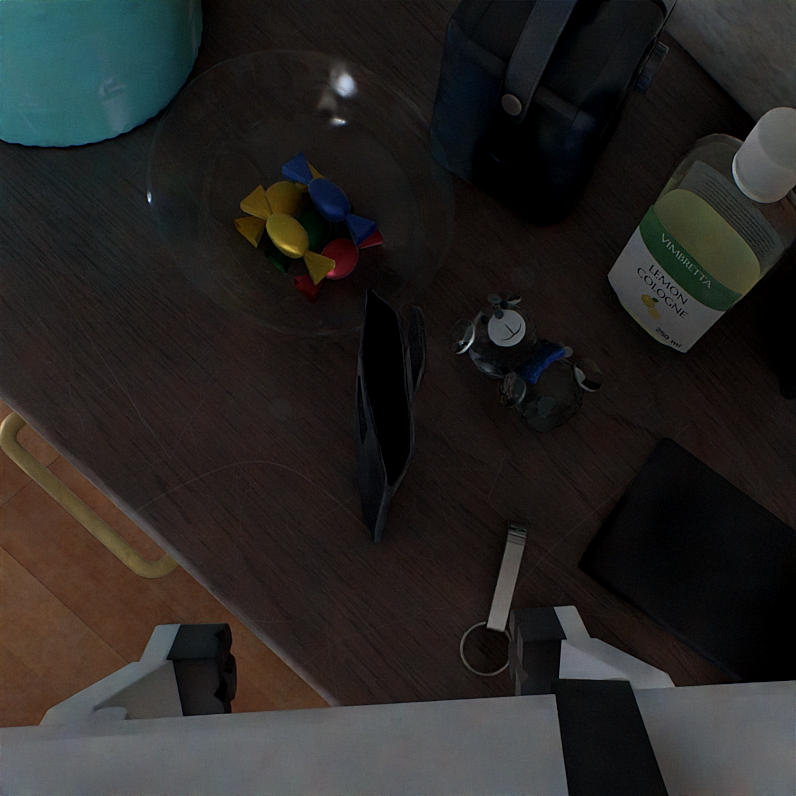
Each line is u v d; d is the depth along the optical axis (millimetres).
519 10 387
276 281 442
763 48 499
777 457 485
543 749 122
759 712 131
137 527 1209
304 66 460
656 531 457
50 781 114
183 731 124
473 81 395
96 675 1173
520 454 455
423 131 468
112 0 357
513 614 179
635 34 398
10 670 1153
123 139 436
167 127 441
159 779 115
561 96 386
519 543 436
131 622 1191
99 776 115
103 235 427
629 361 475
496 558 445
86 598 1184
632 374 474
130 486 414
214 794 112
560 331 469
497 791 114
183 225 436
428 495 443
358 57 466
